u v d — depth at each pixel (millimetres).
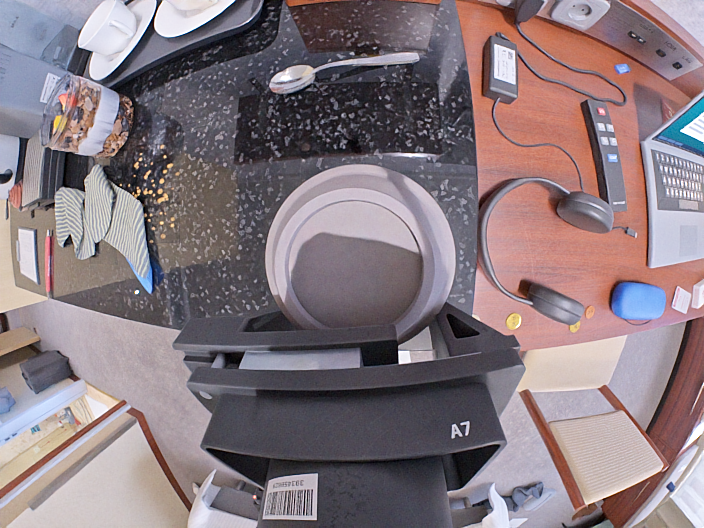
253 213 210
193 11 175
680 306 269
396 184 108
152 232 222
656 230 253
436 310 118
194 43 171
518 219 295
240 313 223
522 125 276
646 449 299
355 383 63
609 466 303
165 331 1225
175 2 140
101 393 1432
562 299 236
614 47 219
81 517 477
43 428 1166
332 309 104
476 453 64
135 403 1370
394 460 51
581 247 289
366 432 54
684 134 176
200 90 198
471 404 56
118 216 221
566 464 350
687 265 262
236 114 199
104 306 245
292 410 61
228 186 209
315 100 193
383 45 181
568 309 233
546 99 266
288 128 198
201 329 89
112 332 1291
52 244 248
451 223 198
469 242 198
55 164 202
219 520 919
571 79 254
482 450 59
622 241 279
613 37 197
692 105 120
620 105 243
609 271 288
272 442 53
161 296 230
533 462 1156
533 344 314
